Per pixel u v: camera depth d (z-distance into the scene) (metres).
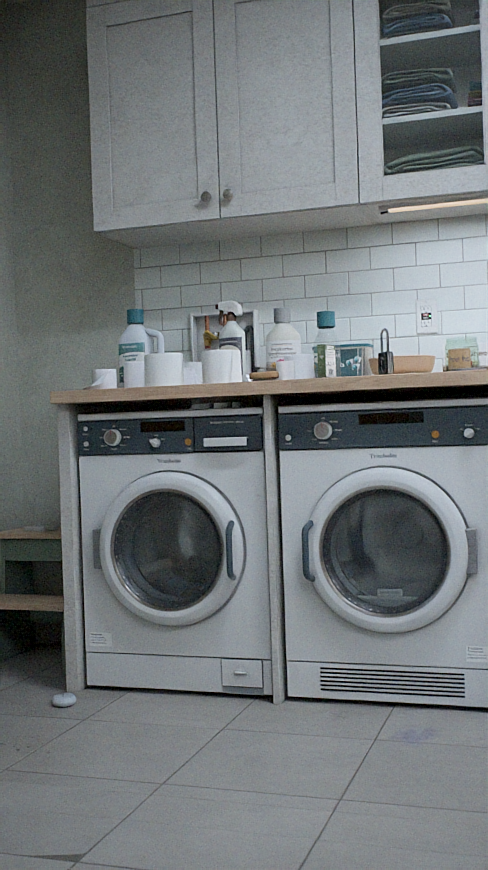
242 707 2.745
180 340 3.488
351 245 3.288
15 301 3.703
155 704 2.804
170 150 3.153
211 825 1.927
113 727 2.595
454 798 2.024
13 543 3.431
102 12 3.214
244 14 3.068
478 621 2.608
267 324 3.384
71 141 3.624
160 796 2.090
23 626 3.539
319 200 2.991
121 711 2.744
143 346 3.174
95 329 3.602
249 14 3.063
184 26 3.132
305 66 3.008
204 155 3.108
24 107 3.684
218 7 3.087
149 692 2.936
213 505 2.793
